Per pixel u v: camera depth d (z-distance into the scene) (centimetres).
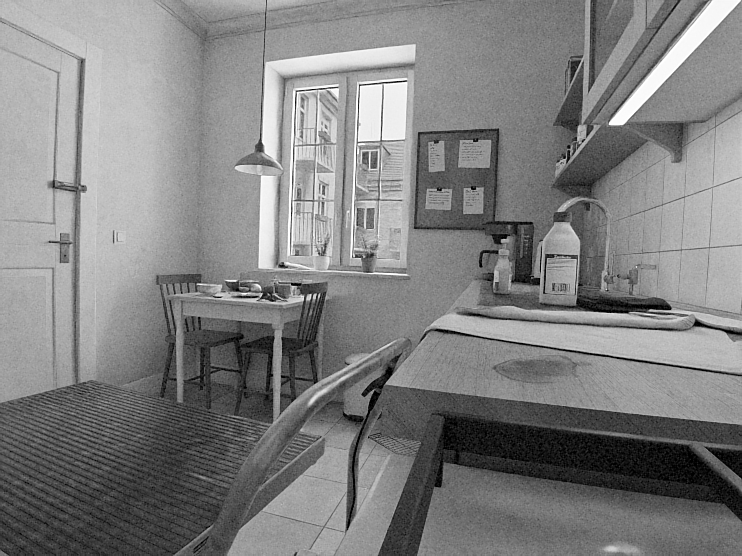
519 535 17.6
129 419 79.5
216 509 52.4
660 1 55.6
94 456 64.0
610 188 177.7
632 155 150.5
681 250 108.4
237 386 286.0
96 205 218.4
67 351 208.5
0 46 167.9
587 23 102.1
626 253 153.3
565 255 87.7
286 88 304.1
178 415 83.1
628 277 126.8
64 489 54.1
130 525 47.9
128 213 241.8
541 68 230.5
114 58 224.3
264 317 212.7
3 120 172.2
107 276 230.1
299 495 161.2
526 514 19.2
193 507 52.5
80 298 212.1
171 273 279.3
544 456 19.8
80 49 202.0
